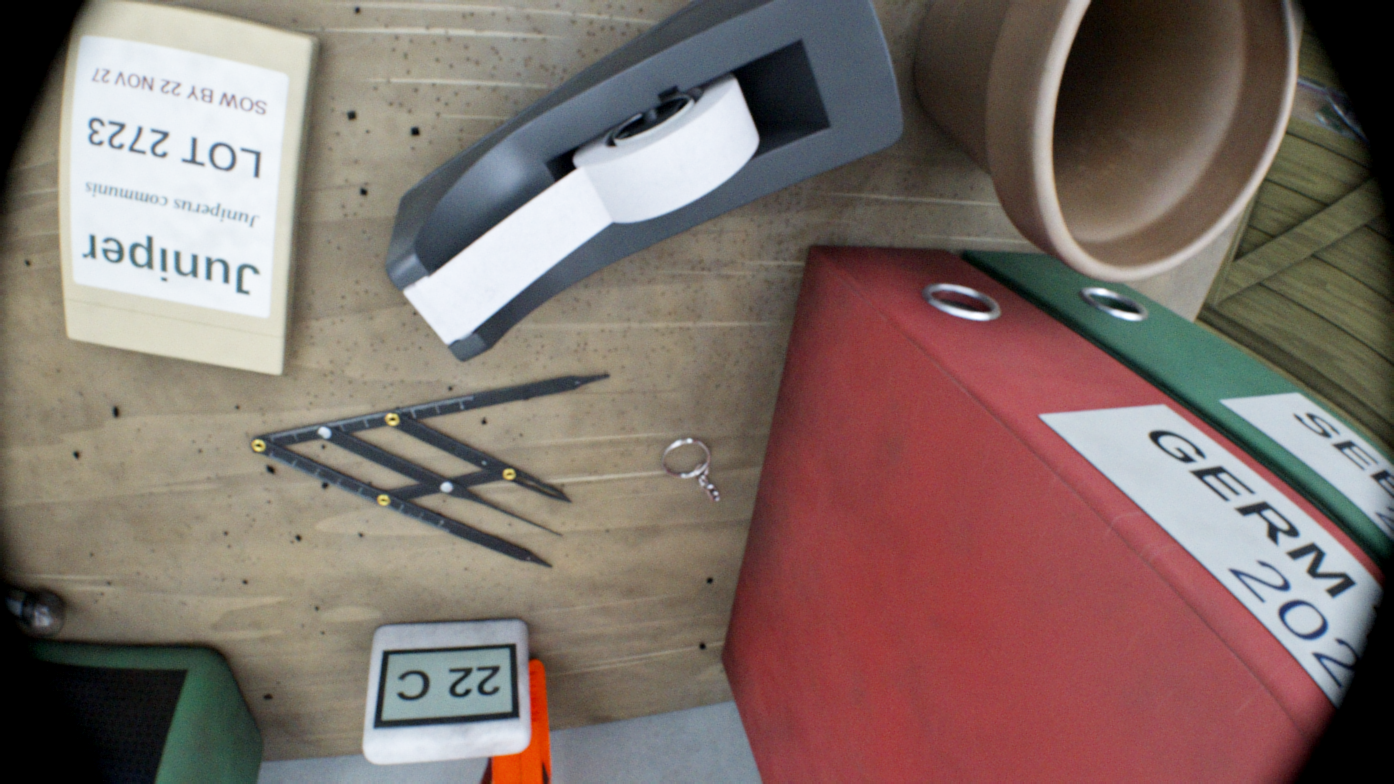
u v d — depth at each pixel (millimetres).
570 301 252
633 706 418
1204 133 194
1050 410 165
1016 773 156
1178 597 114
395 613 318
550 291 205
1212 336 233
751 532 347
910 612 204
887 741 218
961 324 208
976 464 172
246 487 258
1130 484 138
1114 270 185
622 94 177
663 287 259
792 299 278
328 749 367
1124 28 205
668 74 174
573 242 188
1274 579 114
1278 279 1227
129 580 266
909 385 201
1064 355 197
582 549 327
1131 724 123
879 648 223
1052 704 145
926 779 195
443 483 279
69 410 218
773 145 190
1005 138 165
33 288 191
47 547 244
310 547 283
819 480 265
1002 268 269
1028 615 154
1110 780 127
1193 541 123
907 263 258
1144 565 121
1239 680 100
